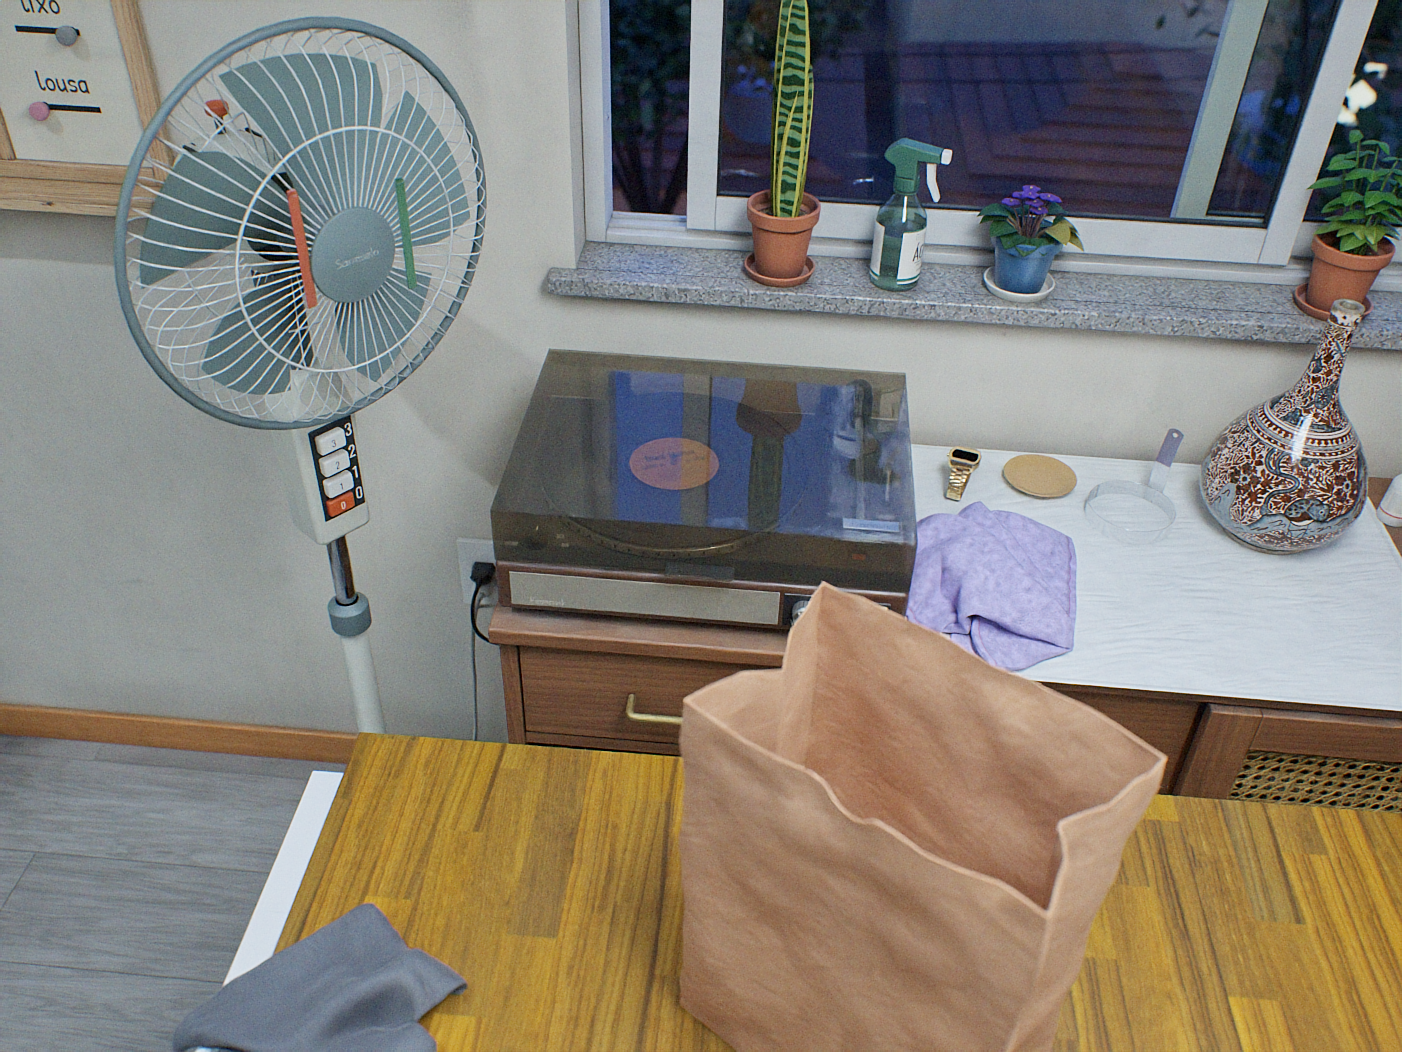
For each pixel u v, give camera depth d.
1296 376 1.557
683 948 0.967
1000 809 0.905
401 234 1.206
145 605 1.983
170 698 2.112
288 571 1.911
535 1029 1.009
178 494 1.838
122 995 1.811
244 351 1.200
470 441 1.732
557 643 1.353
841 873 0.790
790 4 1.410
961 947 0.741
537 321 1.607
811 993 0.883
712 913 0.913
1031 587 1.333
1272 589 1.432
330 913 1.089
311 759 2.156
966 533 1.395
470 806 1.183
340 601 1.550
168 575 1.939
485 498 1.790
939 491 1.564
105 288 1.637
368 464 1.772
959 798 0.921
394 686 2.044
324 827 1.160
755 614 1.319
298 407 1.343
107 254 1.606
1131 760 0.799
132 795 2.094
